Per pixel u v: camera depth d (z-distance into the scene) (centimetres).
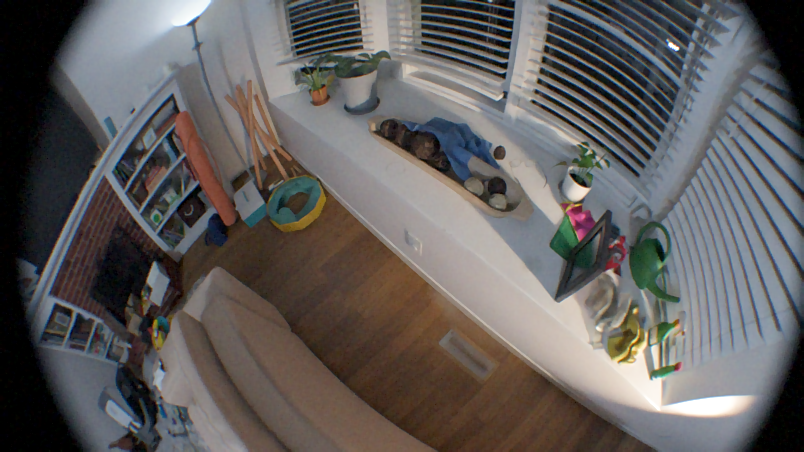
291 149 182.7
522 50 74.1
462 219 79.9
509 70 88.8
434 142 86.1
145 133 62.4
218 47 87.2
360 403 83.6
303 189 165.7
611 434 61.1
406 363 108.4
